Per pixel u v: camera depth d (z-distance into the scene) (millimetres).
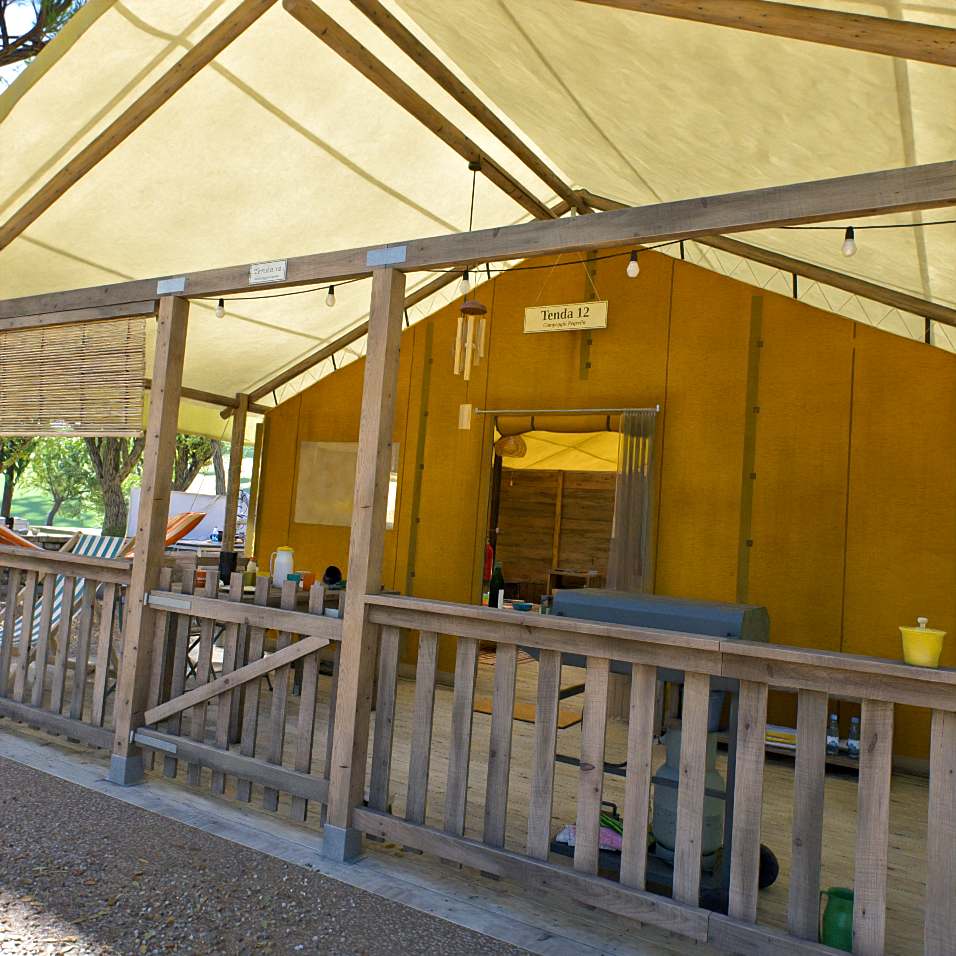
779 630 4959
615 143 4329
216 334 6236
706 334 5367
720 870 2640
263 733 4372
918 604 4596
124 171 4414
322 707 5081
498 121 4754
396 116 4625
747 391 5194
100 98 3924
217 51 3799
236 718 4134
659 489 5428
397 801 3454
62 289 5215
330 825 2831
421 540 6359
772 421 5105
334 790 2841
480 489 6136
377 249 3004
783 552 4992
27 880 2487
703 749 2282
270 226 5144
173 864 2680
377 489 2901
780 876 2956
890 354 4793
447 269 6364
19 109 3838
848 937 2175
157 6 3556
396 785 3665
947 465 4589
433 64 4178
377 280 2970
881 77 2551
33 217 4451
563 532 10235
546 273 6011
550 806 2498
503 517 10694
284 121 4400
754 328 5215
